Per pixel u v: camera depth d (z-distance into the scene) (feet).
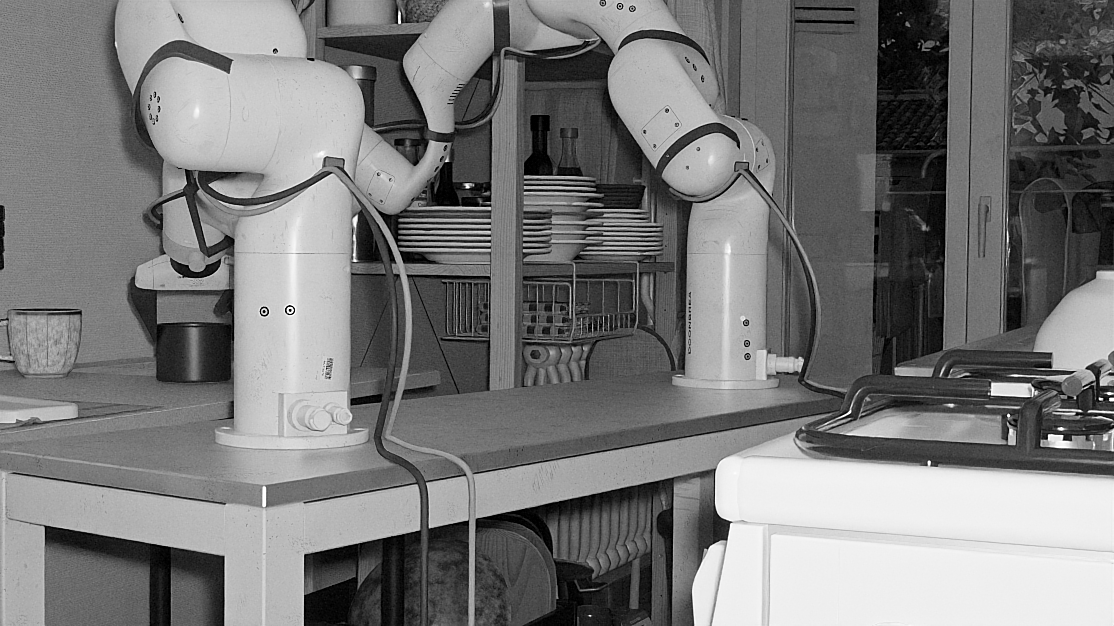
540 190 9.618
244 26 4.448
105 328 7.802
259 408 4.310
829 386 6.109
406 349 4.084
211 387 6.426
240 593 3.690
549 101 11.189
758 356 6.237
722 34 14.153
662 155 6.029
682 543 7.069
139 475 3.880
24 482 4.146
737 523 2.224
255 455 4.140
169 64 4.171
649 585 14.520
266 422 4.303
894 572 2.128
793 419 5.701
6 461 4.177
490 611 8.039
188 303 8.386
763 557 2.209
